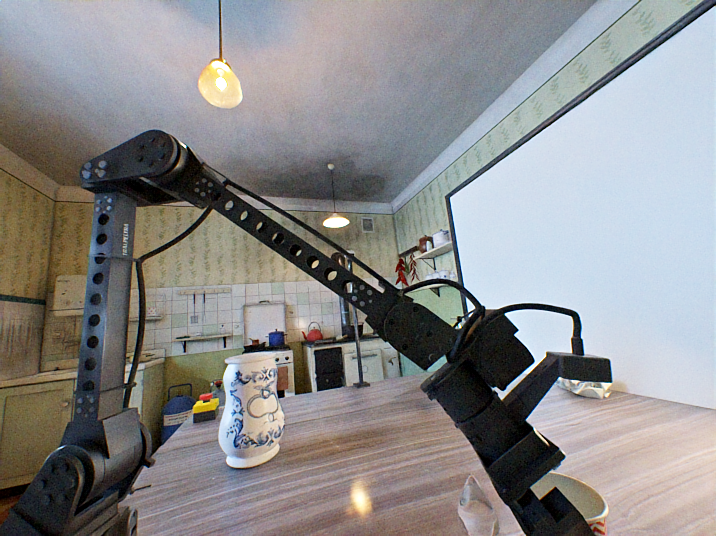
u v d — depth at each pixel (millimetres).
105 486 318
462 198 1453
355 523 398
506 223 1191
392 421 763
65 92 1821
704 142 646
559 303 987
